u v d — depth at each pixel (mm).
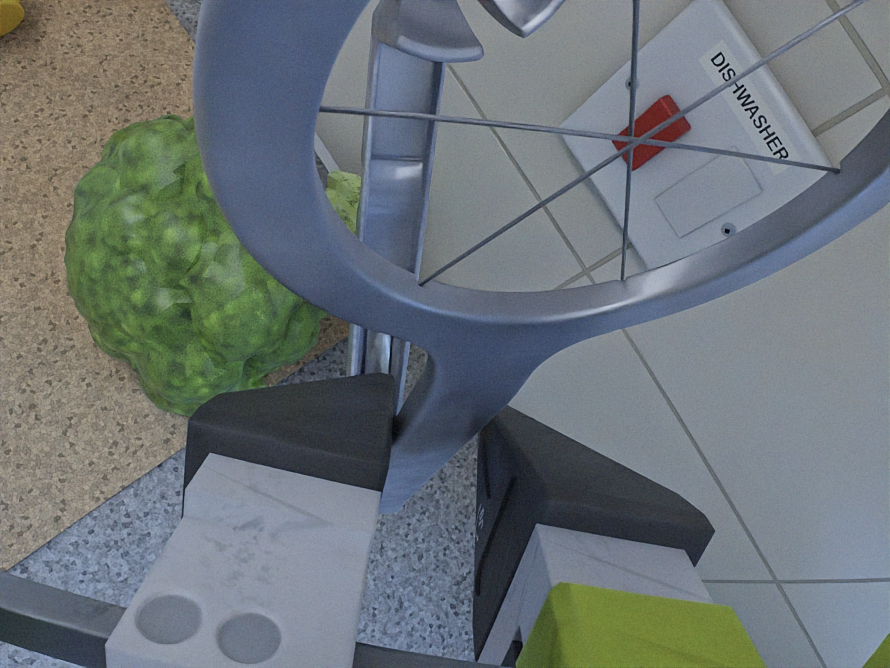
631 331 281
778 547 274
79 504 258
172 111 347
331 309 61
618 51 219
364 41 317
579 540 73
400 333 69
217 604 54
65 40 324
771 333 229
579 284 291
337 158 389
